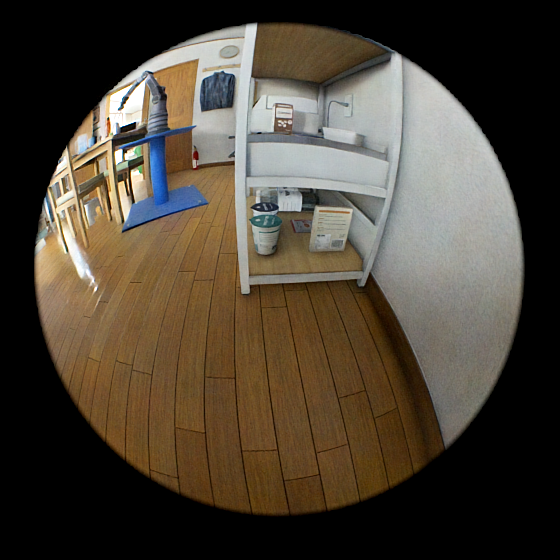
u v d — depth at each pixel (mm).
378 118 425
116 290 577
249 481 194
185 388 366
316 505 135
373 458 222
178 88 1491
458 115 139
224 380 403
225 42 1050
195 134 2092
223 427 304
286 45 280
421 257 390
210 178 1852
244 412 343
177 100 1638
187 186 1601
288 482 196
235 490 167
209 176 1937
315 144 393
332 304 614
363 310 596
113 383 302
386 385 386
